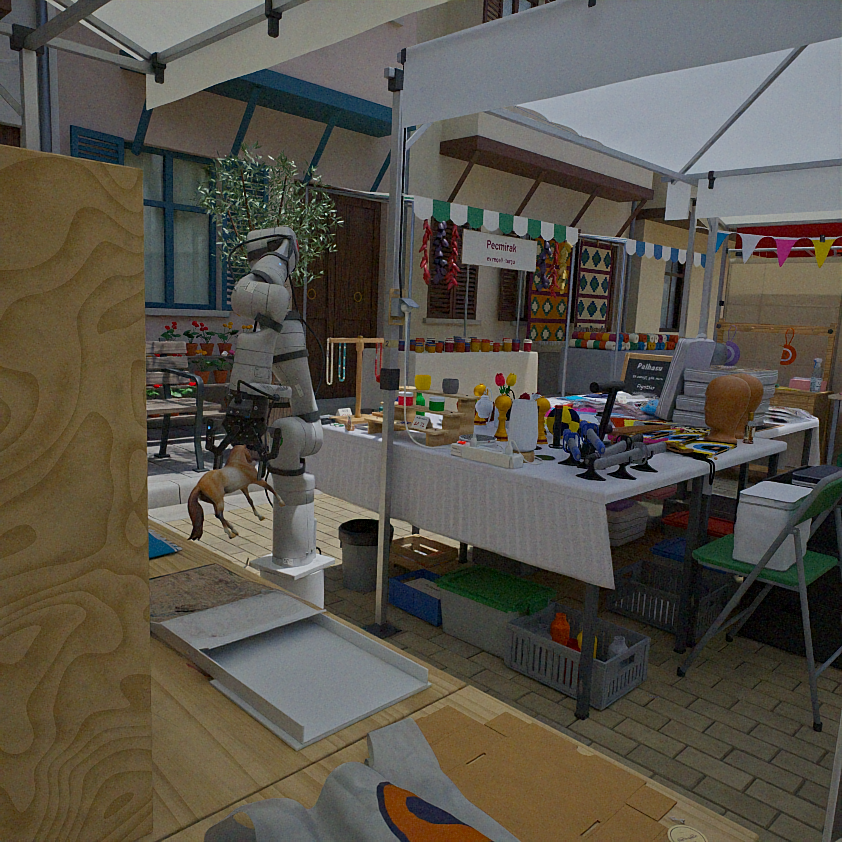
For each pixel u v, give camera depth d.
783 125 3.502
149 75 2.647
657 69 1.773
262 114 6.703
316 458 3.139
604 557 2.147
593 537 2.168
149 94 2.659
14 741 0.584
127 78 5.812
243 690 0.909
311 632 1.104
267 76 6.048
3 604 0.563
